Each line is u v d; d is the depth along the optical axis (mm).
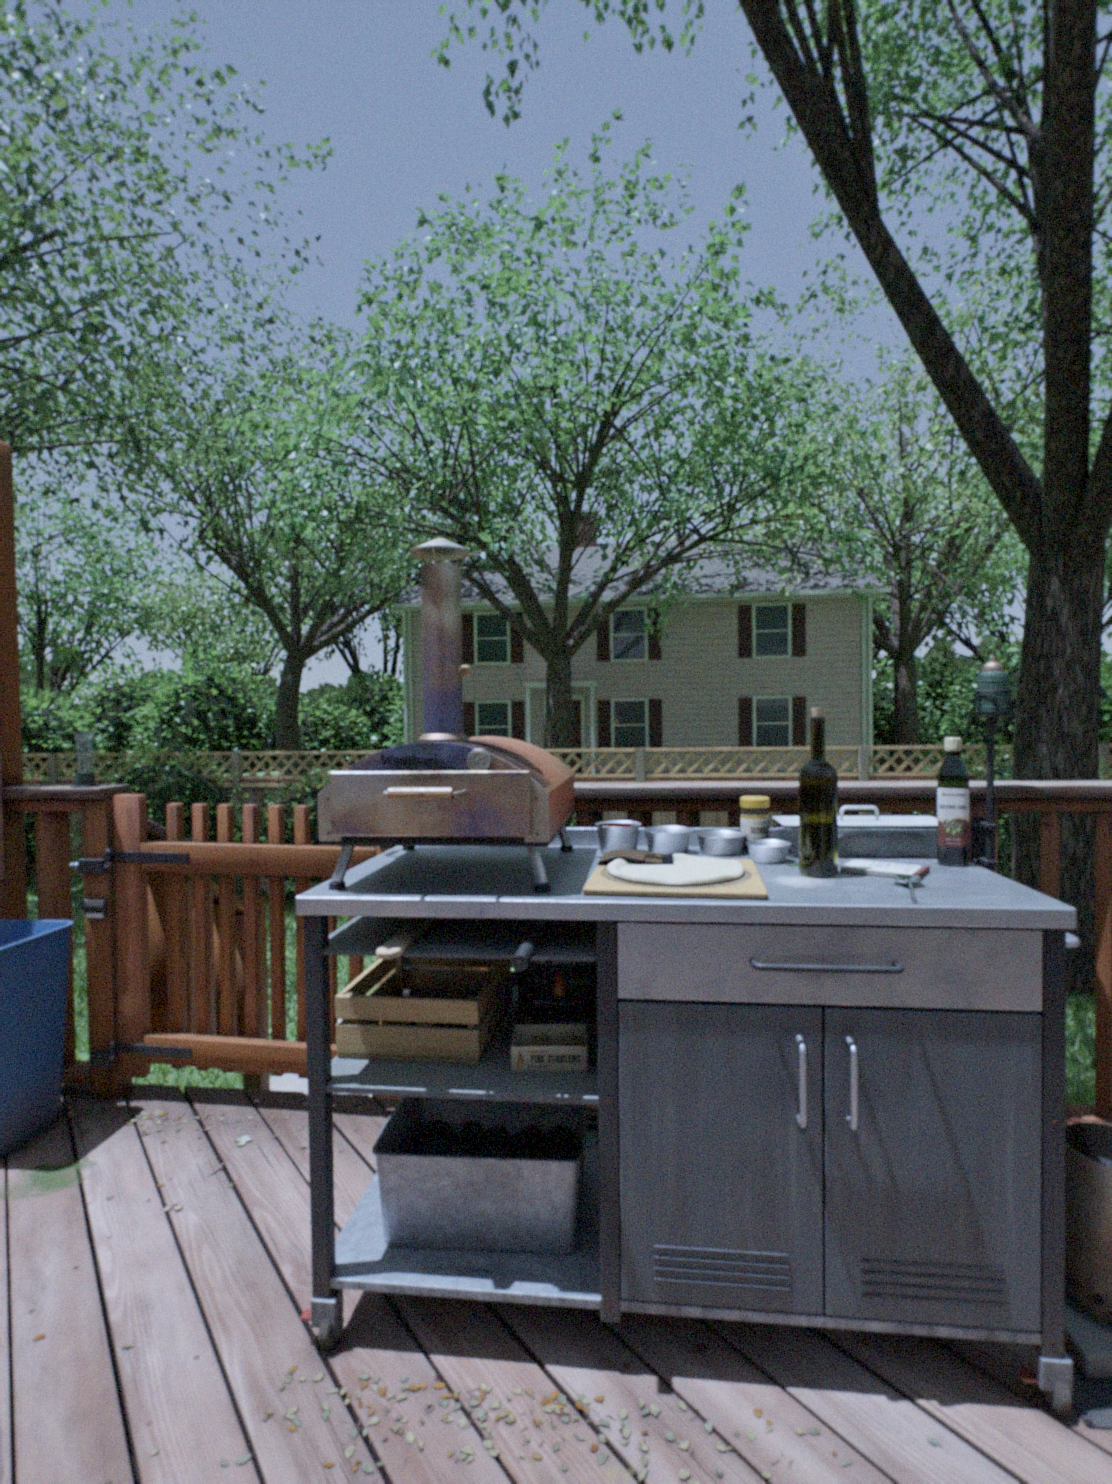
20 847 2560
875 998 1325
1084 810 2095
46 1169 2084
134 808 2432
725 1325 1517
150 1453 1266
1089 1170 1468
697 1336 1491
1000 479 5110
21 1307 1590
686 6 6490
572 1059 1498
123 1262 1720
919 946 1314
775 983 1345
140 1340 1500
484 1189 1522
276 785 8696
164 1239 1795
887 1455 1246
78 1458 1260
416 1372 1417
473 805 1401
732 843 1790
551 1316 1548
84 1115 2374
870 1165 1334
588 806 2259
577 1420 1316
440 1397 1364
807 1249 1352
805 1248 1352
